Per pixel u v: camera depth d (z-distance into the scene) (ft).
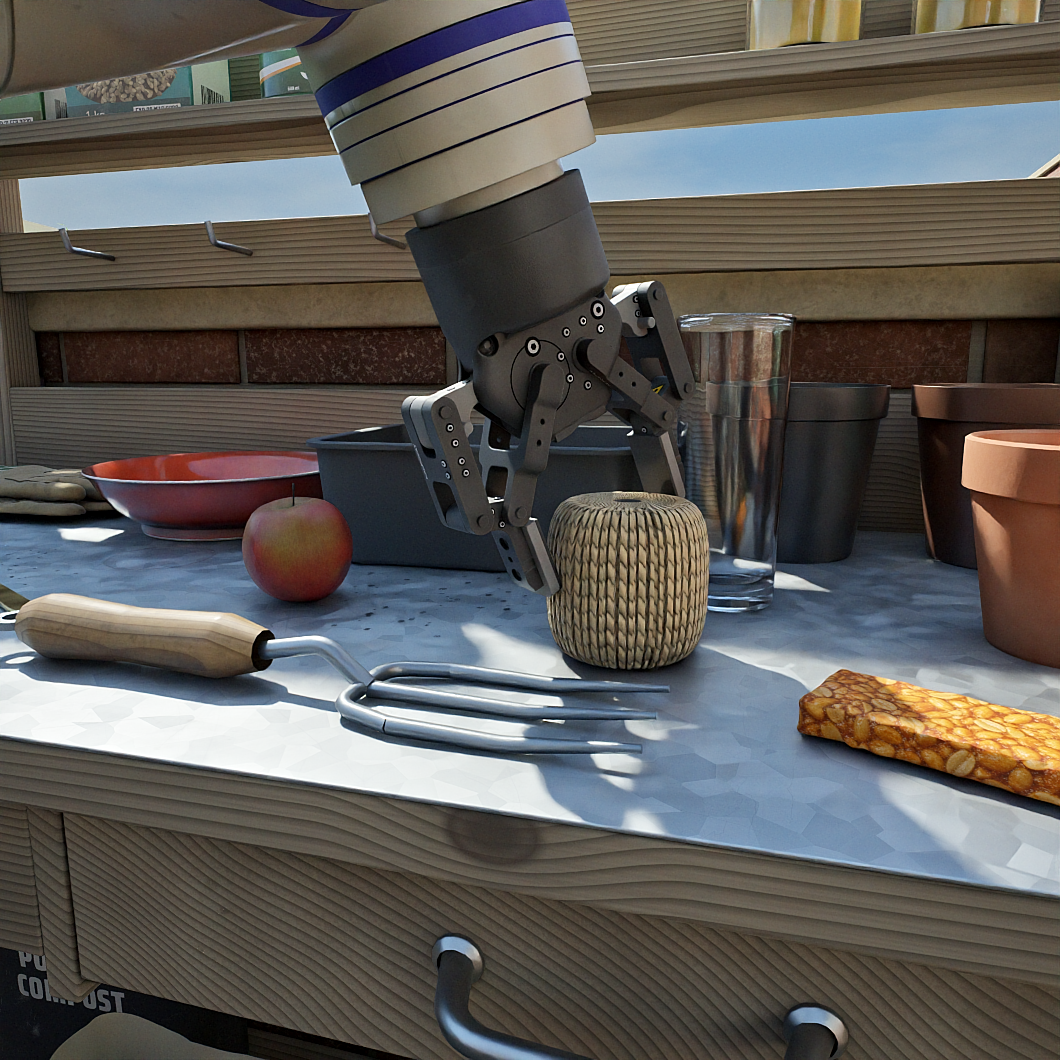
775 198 2.235
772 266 2.267
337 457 1.856
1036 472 1.203
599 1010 1.013
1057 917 0.739
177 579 1.792
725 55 1.851
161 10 0.631
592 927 0.996
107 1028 2.233
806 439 1.829
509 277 1.052
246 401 2.763
